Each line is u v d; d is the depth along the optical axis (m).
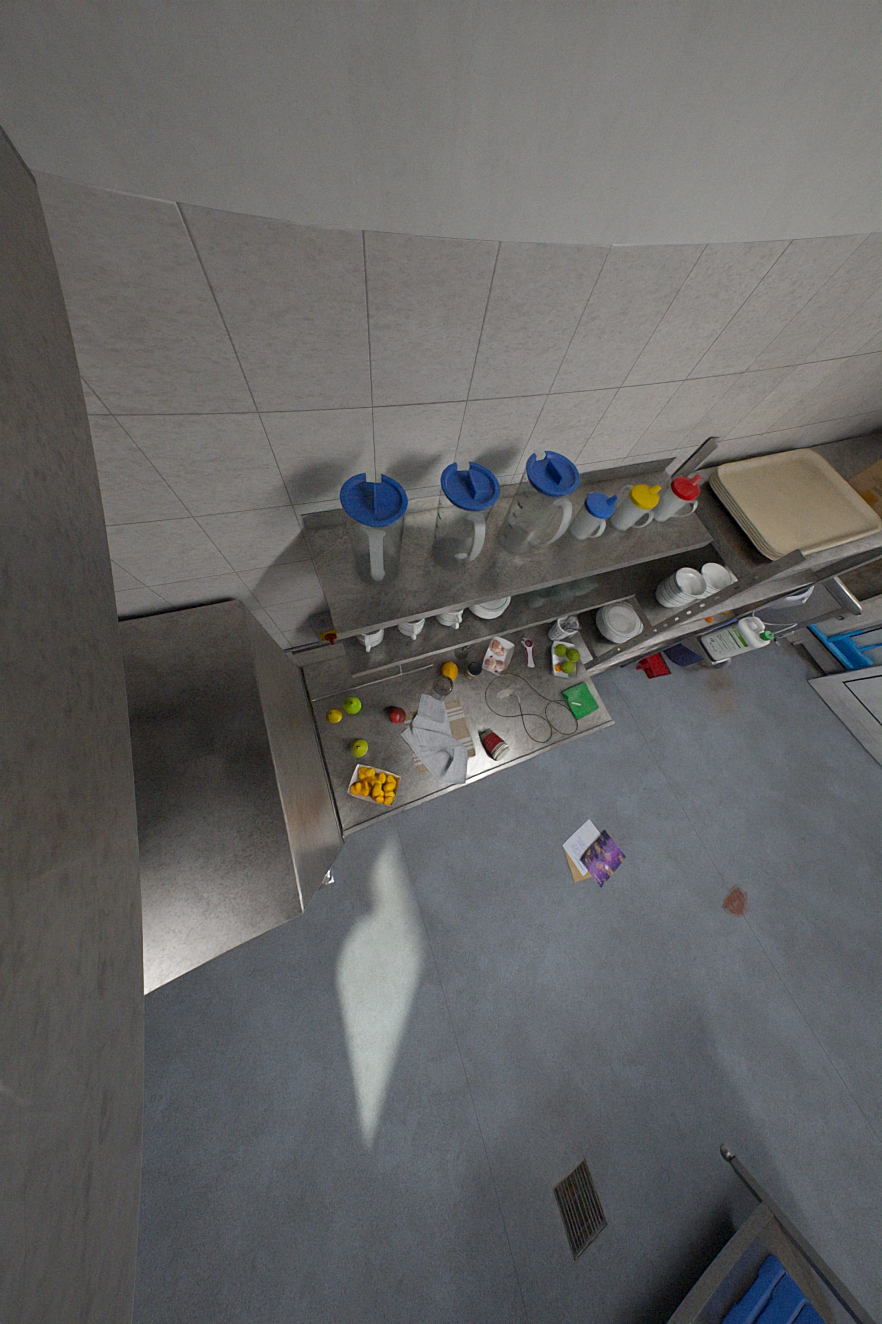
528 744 1.471
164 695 0.733
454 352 0.526
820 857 2.469
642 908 2.138
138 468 0.524
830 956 2.252
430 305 0.465
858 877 2.468
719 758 2.600
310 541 0.726
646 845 2.275
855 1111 2.009
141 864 0.632
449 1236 1.578
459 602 0.741
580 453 0.835
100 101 0.299
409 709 1.430
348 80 0.320
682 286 0.570
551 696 1.571
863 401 1.108
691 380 0.755
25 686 0.139
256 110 0.317
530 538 0.842
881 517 1.136
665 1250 1.696
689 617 1.151
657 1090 1.861
